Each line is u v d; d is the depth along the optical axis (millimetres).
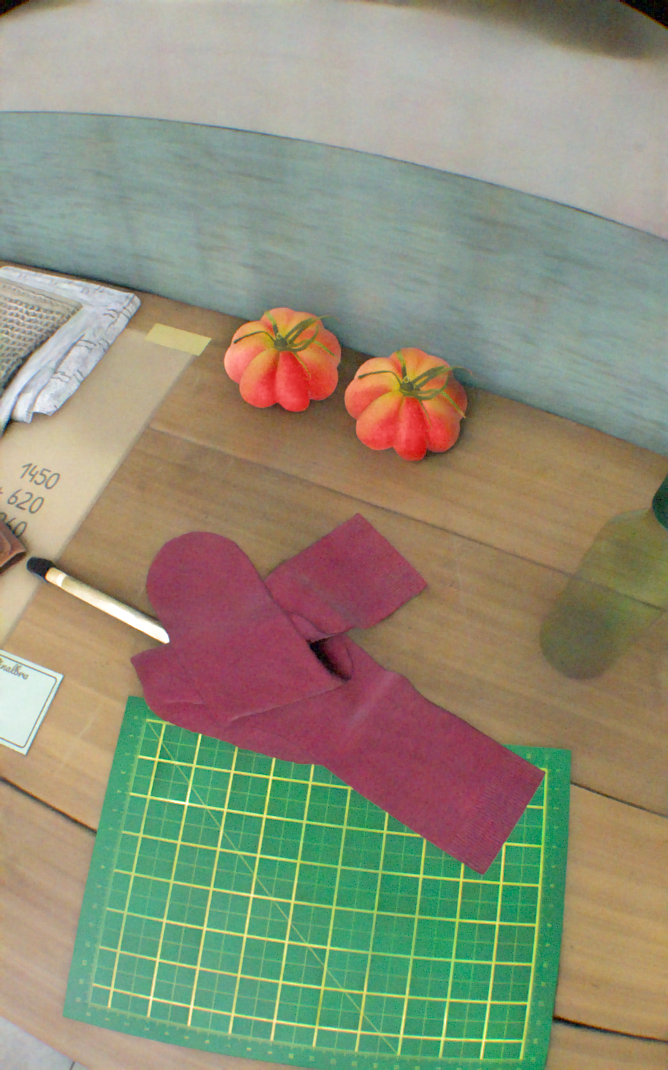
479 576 523
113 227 613
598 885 416
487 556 531
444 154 434
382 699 464
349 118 436
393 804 440
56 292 653
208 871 422
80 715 474
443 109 404
